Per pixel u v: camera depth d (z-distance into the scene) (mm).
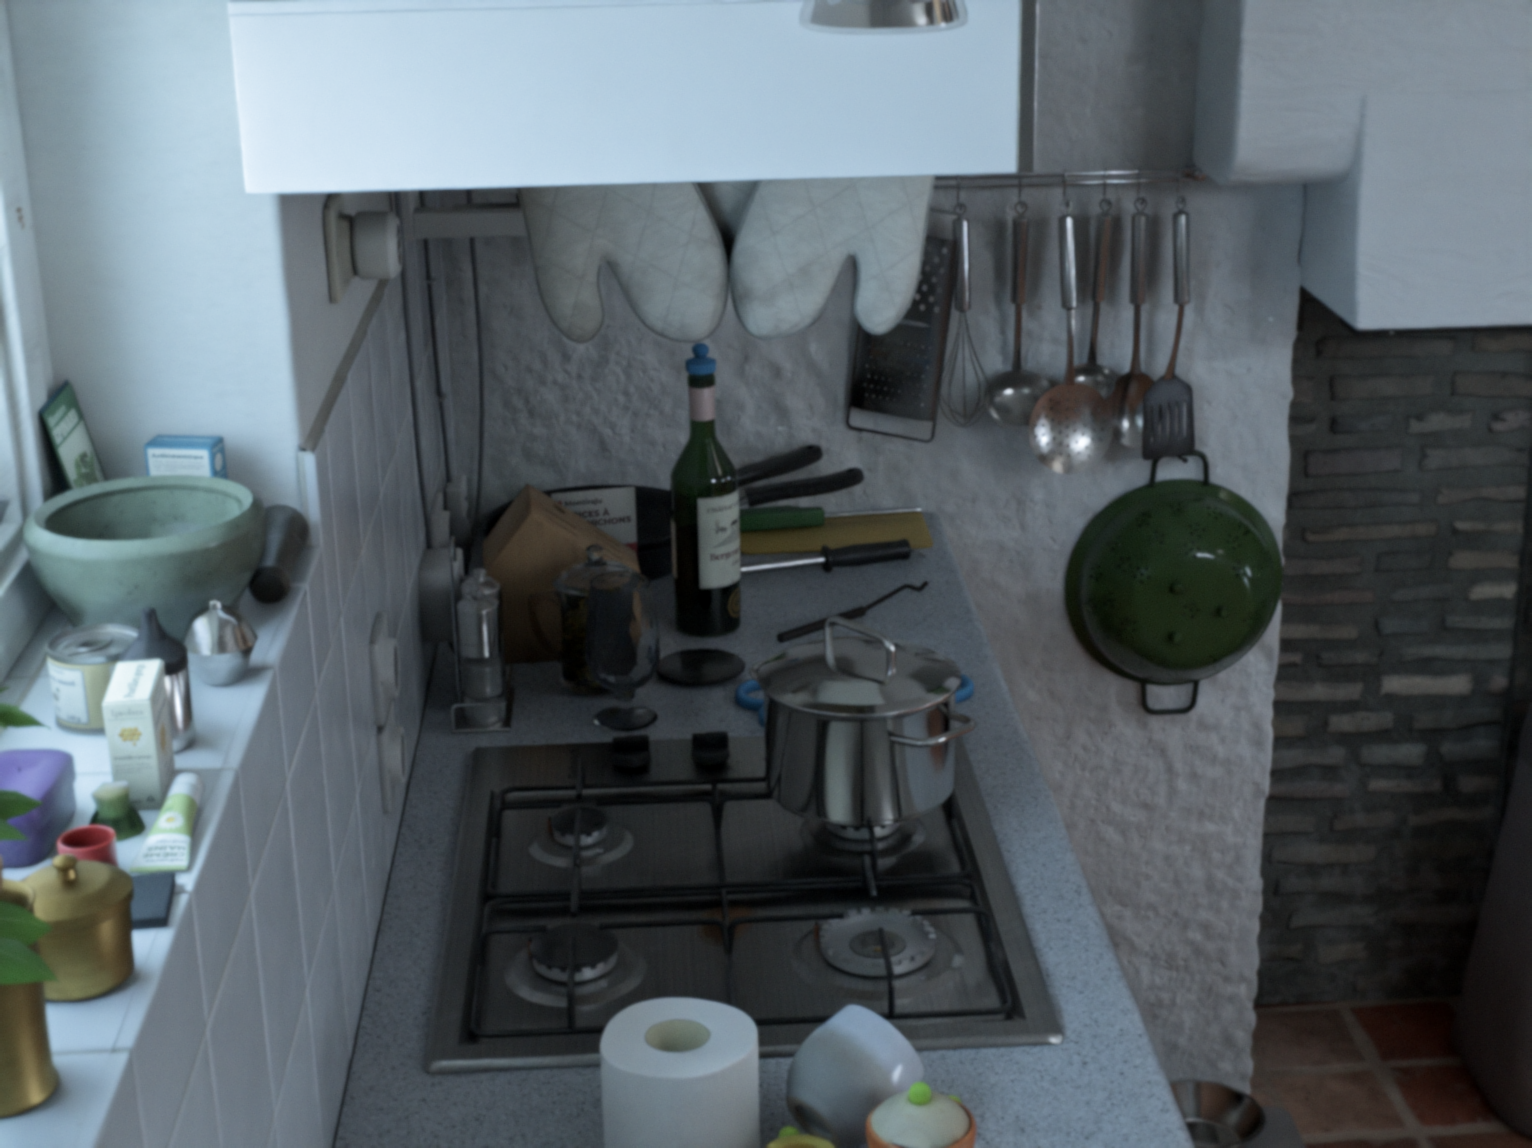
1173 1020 3263
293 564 1616
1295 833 3450
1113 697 3091
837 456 2950
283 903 1474
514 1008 1821
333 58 1448
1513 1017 3203
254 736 1390
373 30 1444
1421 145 2651
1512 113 2647
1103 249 2832
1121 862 3172
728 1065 1564
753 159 1485
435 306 2688
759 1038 1763
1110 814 3148
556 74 1459
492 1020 1804
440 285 2765
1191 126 2836
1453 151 2655
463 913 1960
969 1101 1691
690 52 1460
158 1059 1099
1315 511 3278
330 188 1475
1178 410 2917
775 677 2038
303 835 1564
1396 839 3461
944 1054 1752
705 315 2135
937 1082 1716
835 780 2002
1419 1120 3243
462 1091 1716
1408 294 2688
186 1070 1161
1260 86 2626
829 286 2140
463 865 2044
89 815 1276
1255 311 2923
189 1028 1172
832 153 1486
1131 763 3123
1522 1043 3183
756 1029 1610
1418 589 3322
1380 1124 3235
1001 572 3024
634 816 2143
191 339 1647
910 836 2083
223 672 1439
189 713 1356
